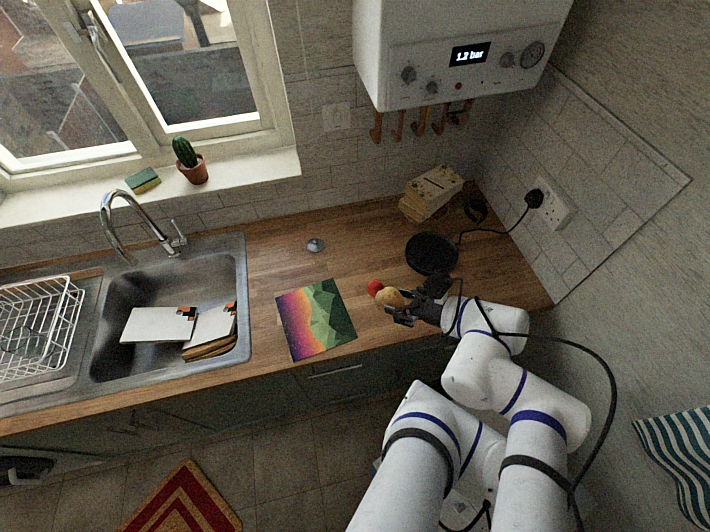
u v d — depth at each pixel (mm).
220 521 1446
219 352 989
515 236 1143
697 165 586
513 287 1053
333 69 870
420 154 1177
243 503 1494
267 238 1202
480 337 655
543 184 911
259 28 884
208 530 1430
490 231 1186
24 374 926
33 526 1472
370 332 982
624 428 862
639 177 682
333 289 1067
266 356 951
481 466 662
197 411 1169
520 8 617
